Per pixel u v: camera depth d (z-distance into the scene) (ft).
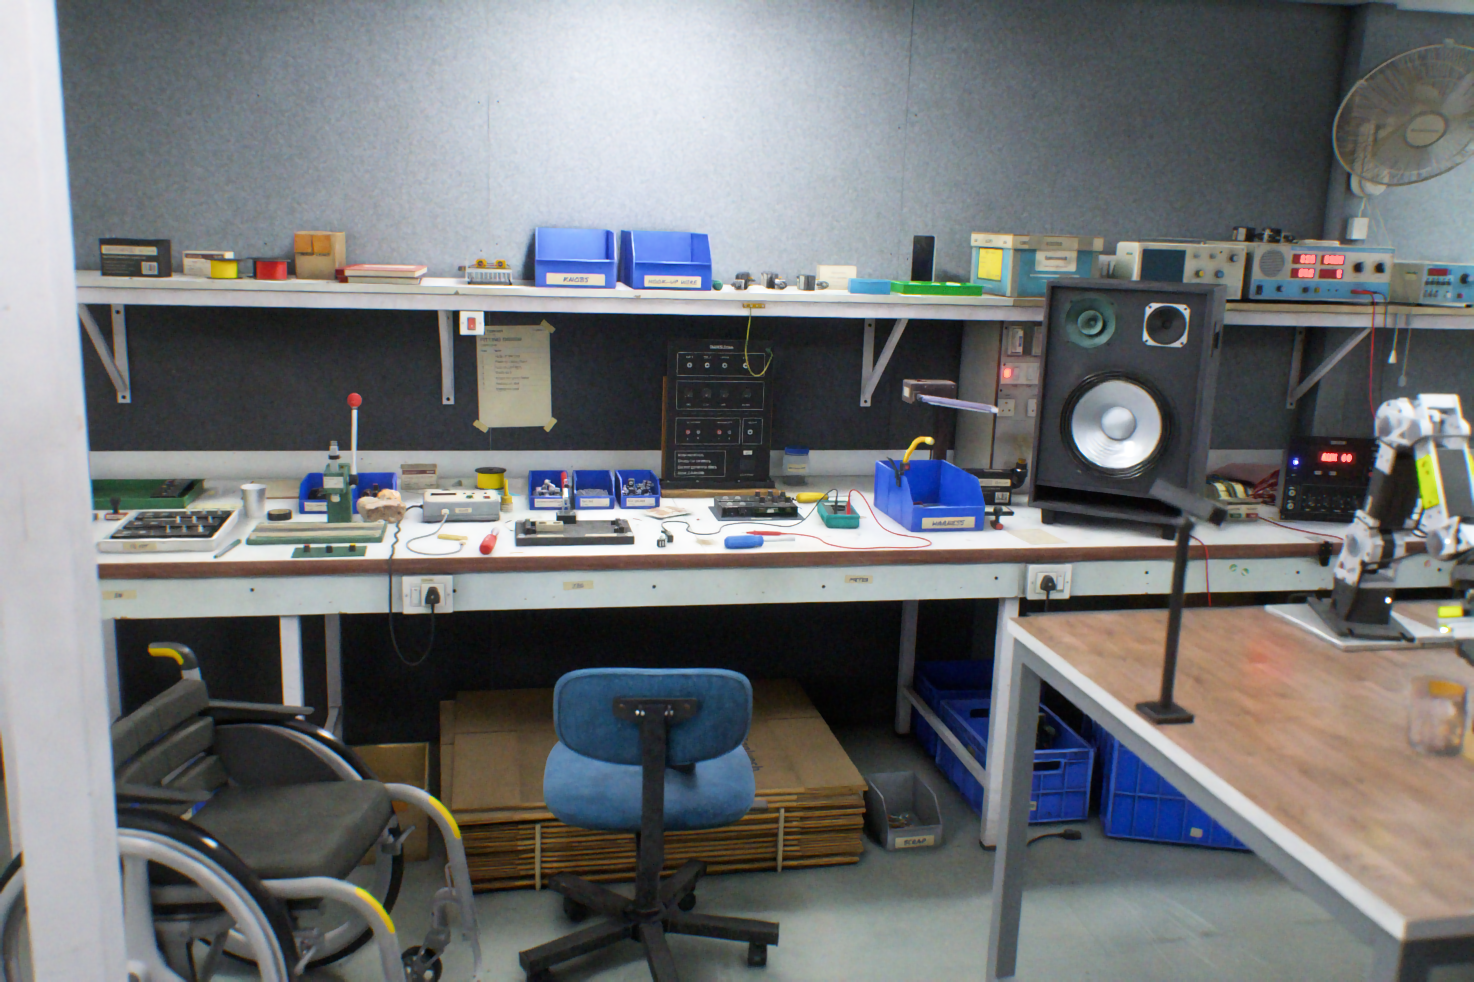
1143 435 10.657
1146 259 11.788
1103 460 10.788
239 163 11.293
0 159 5.216
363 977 8.820
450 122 11.543
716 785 8.460
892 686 13.565
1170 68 12.671
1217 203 13.068
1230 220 13.135
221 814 8.045
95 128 11.023
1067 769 11.306
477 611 12.560
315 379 11.806
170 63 11.021
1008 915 7.748
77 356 5.671
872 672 13.487
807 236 12.364
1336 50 12.950
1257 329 13.454
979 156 12.506
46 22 5.306
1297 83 12.949
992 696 10.703
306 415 11.861
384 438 12.036
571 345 12.171
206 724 8.218
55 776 5.793
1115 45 12.518
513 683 12.786
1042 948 9.450
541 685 12.845
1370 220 13.424
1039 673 7.160
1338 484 11.472
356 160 11.465
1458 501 6.629
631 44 11.685
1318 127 13.093
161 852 6.871
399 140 11.496
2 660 9.076
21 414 5.438
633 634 12.908
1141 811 11.093
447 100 11.498
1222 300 10.730
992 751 10.715
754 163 12.120
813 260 12.425
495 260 11.874
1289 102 12.977
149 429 11.633
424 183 11.614
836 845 10.500
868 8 12.006
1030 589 10.244
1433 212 13.539
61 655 5.683
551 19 11.513
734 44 11.852
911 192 12.459
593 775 8.537
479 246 11.821
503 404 12.169
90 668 5.821
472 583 9.522
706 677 7.816
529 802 9.971
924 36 12.158
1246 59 12.795
